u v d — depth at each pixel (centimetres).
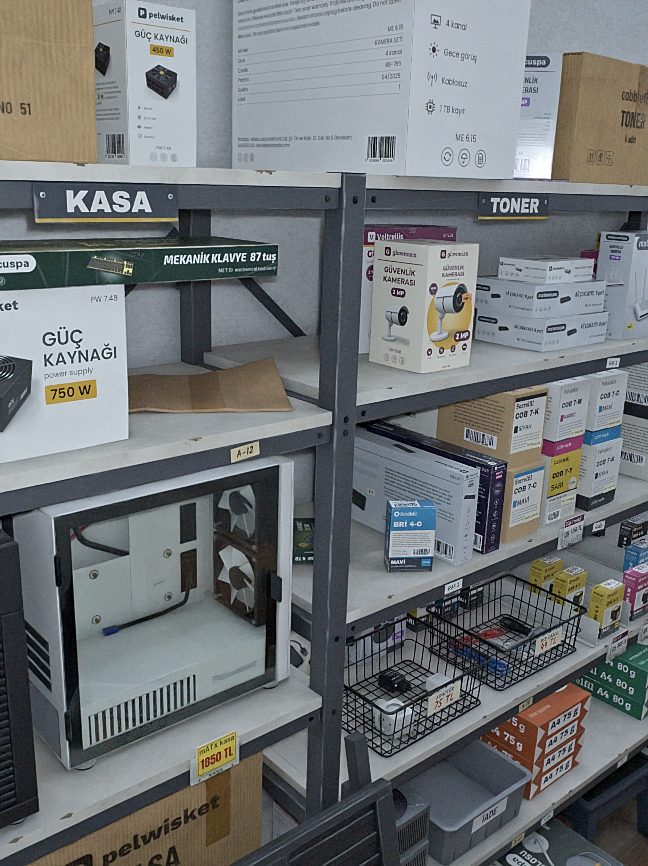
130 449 100.9
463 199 127.6
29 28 85.0
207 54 140.8
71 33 87.7
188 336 145.9
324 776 137.7
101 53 107.0
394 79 114.2
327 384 120.2
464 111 120.2
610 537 272.4
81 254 93.4
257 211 154.7
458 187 125.9
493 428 157.5
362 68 118.4
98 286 97.1
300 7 125.8
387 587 141.5
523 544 160.9
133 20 102.4
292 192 106.8
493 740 201.9
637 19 215.8
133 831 128.5
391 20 112.9
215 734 123.6
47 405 96.5
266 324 162.2
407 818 165.8
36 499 94.2
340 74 121.8
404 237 149.6
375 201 116.0
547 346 157.8
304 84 127.9
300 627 135.5
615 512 181.6
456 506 147.7
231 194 101.1
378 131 118.0
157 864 133.3
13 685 98.9
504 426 155.5
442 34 114.1
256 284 155.5
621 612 203.4
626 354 169.3
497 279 162.4
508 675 181.1
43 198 86.5
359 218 114.0
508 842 186.1
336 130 124.3
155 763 117.1
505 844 185.4
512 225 202.9
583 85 149.8
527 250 209.0
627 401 197.6
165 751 119.6
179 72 108.0
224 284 153.8
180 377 135.1
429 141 117.3
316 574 129.5
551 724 194.4
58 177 87.0
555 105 142.0
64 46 87.6
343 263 114.1
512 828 188.0
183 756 118.7
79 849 122.6
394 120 115.5
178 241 108.7
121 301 99.4
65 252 92.2
